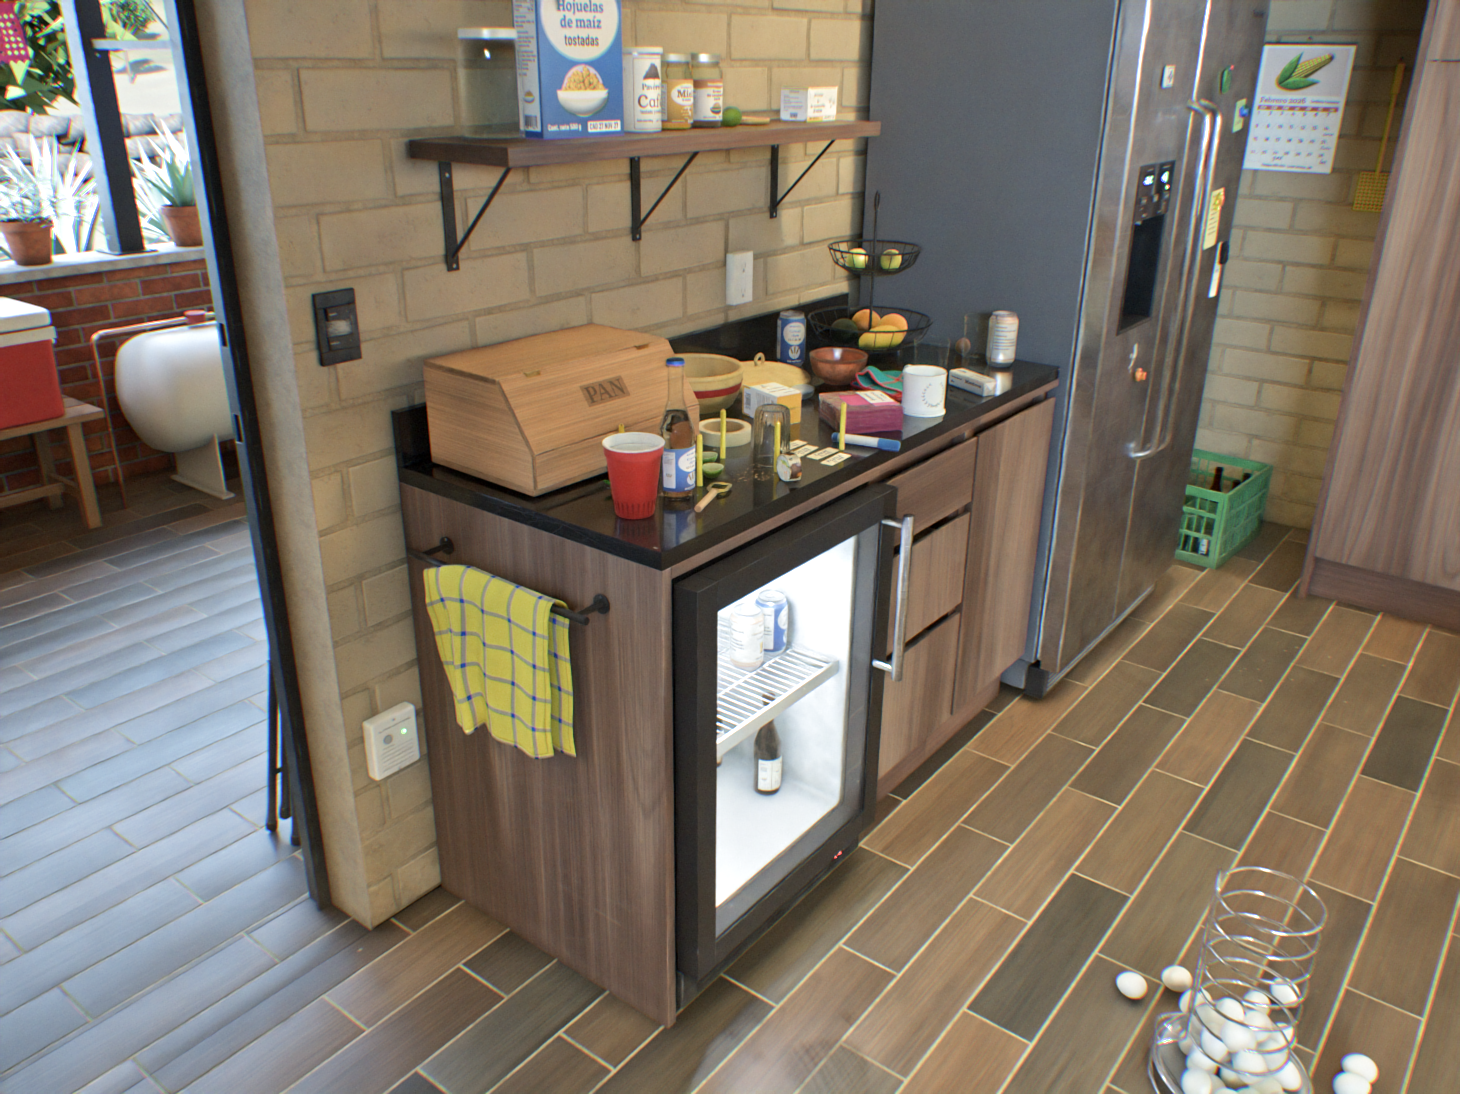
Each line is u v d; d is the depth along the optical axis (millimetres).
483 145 1811
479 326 2126
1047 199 2681
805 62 2709
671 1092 1937
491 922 2310
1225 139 3051
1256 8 2988
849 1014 2099
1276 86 3894
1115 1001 2136
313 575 2004
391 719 2150
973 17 2658
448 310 2061
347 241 1866
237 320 1886
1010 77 2648
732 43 2485
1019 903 2380
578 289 2306
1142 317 2907
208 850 2506
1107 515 3043
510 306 2177
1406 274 3288
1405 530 3491
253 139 1724
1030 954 2245
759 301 2797
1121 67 2496
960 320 2908
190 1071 1965
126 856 2486
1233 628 3541
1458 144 3123
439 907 2348
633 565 1750
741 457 2113
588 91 1992
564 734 1914
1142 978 2132
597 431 1962
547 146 1835
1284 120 3909
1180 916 2350
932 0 2705
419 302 2007
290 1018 2076
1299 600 3731
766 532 1952
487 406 1904
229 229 1837
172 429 4232
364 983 2156
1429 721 3055
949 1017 2096
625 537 1759
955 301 2901
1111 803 2704
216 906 2343
